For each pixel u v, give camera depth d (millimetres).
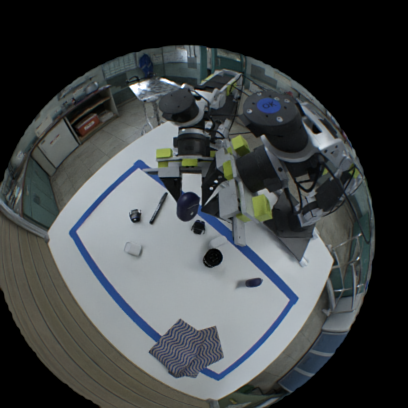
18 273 212
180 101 176
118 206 592
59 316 317
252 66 602
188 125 232
